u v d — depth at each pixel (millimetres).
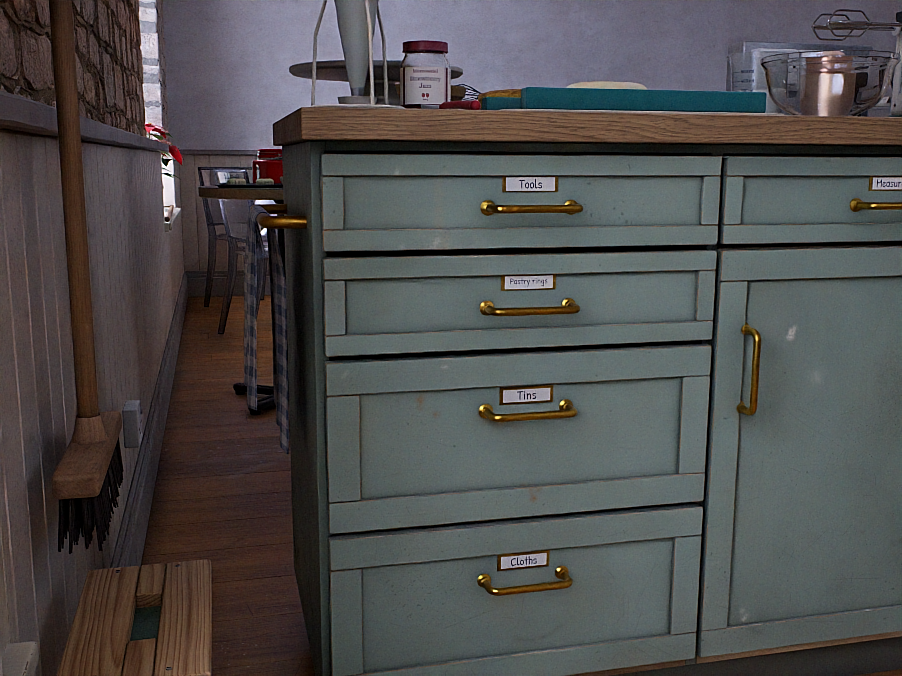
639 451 1421
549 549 1406
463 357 1321
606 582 1446
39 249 1160
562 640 1445
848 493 1526
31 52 1460
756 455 1471
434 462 1344
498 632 1416
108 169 1955
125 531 1909
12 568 943
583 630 1451
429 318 1305
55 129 1122
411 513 1342
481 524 1382
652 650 1480
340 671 1358
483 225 1301
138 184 2725
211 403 3524
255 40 6104
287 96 6213
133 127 3303
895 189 1447
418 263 1281
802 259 1423
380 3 6252
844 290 1458
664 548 1461
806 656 1642
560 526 1403
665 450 1431
